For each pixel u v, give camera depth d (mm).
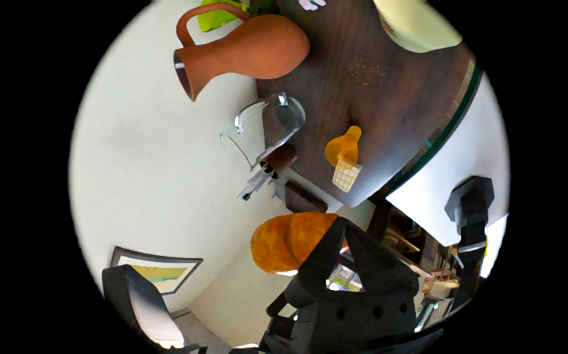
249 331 647
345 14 80
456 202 138
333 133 312
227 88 288
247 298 907
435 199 209
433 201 218
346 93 214
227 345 423
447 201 170
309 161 465
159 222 275
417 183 242
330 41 143
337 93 226
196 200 411
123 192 132
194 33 102
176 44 92
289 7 102
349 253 1190
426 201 240
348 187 385
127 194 146
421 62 68
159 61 90
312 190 651
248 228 1050
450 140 113
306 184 647
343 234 58
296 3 90
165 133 207
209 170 406
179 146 262
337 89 219
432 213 235
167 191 279
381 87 157
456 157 113
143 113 128
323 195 614
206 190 437
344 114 253
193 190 378
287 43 117
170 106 183
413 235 983
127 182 141
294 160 480
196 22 80
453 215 155
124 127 95
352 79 183
